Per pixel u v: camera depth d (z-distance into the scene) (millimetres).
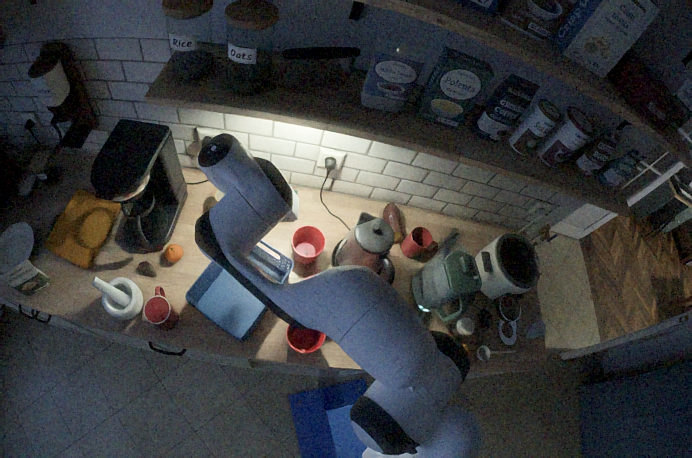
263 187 486
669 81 588
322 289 420
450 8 435
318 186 1182
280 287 446
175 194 942
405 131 677
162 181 874
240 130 939
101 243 889
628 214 821
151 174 846
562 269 2575
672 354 1599
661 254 3282
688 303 3072
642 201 3278
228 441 1457
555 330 2267
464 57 580
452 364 451
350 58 638
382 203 1242
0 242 755
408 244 1115
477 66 577
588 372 2169
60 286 797
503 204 1211
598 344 1827
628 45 445
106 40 618
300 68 616
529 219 1292
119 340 1346
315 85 674
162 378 1507
